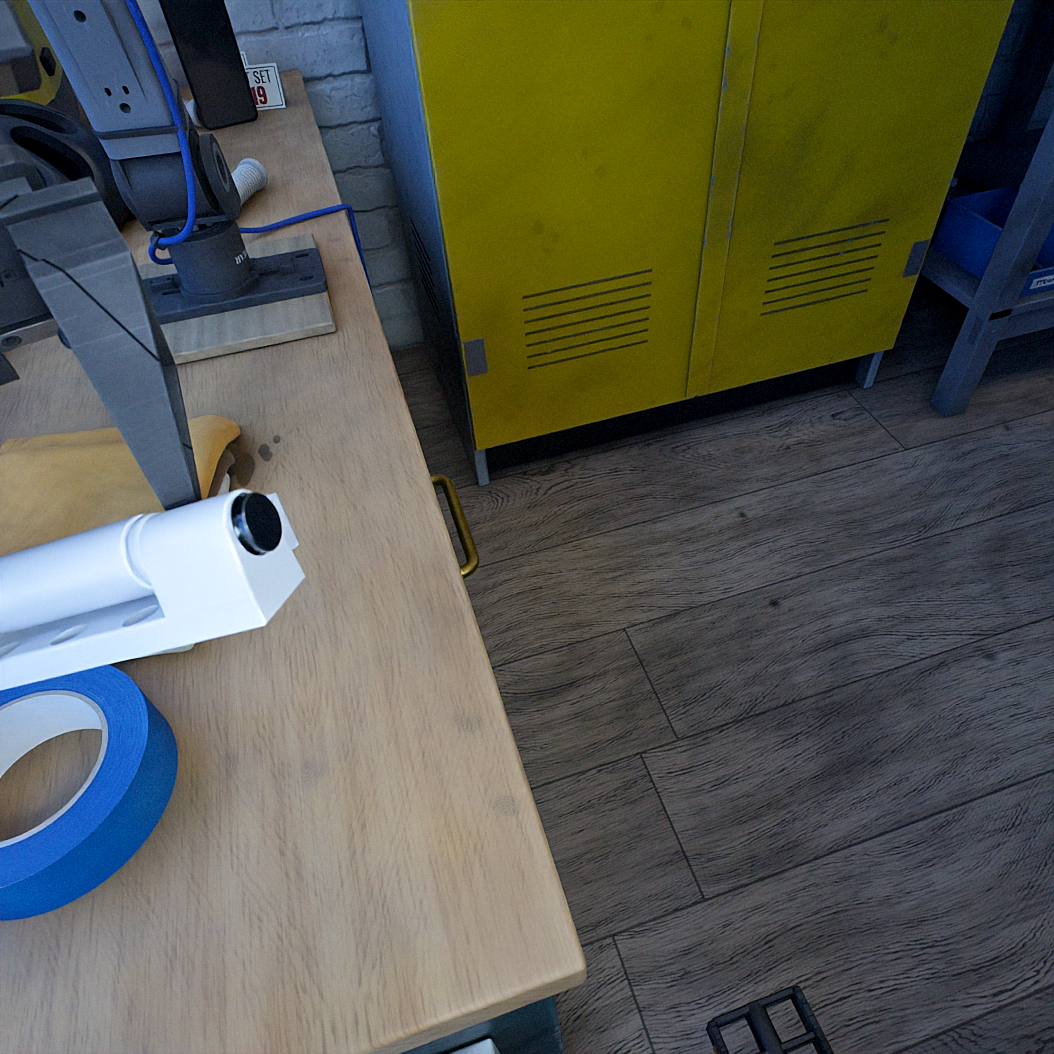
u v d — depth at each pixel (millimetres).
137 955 331
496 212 960
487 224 967
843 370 1443
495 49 830
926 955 796
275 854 358
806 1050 745
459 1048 415
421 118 878
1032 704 986
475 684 417
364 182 1363
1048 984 772
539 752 975
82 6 477
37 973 328
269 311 679
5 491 513
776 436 1372
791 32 916
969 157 1627
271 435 575
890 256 1213
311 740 398
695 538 1214
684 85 921
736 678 1035
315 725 404
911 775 929
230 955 329
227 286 673
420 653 432
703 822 903
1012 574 1132
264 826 368
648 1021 768
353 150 1320
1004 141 1663
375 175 1360
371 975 321
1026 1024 750
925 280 1710
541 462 1356
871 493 1262
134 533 201
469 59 829
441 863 352
